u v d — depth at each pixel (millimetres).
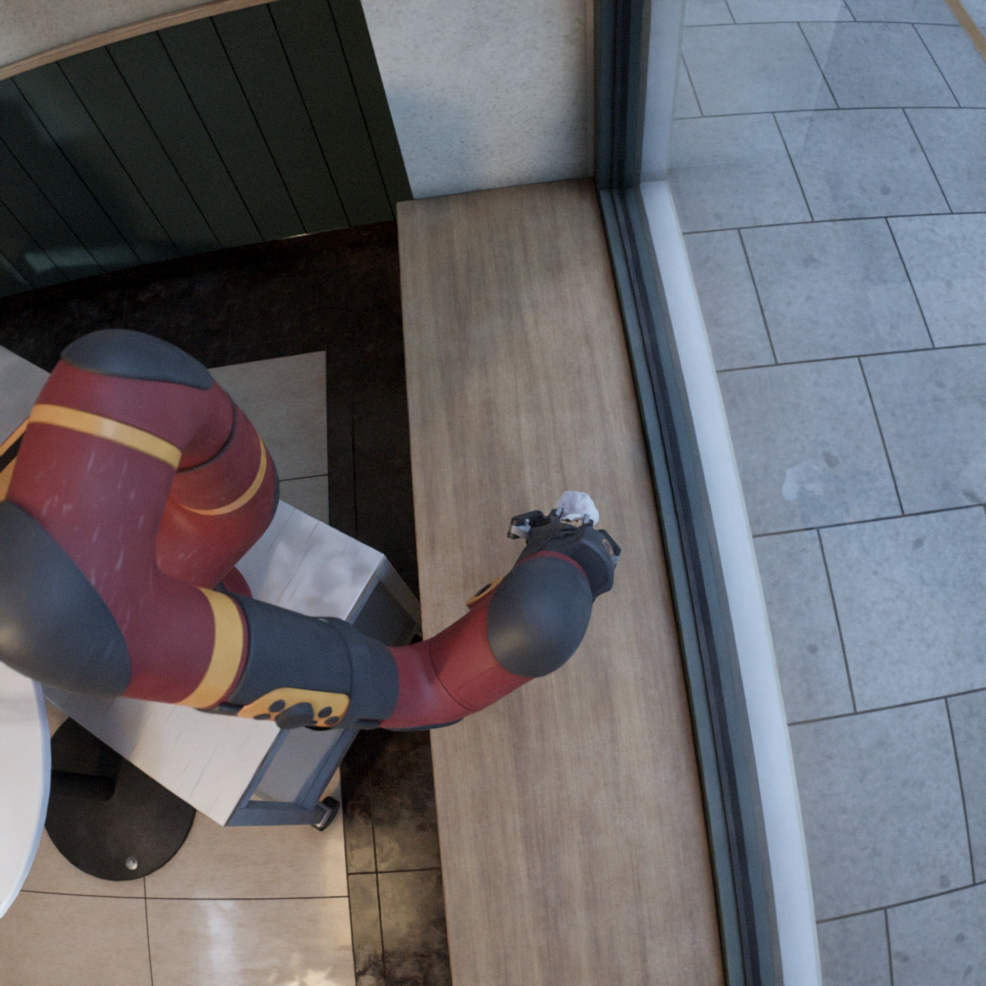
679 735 1076
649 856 1024
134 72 1501
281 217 1981
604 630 1137
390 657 739
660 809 1044
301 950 1530
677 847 1025
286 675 616
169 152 1726
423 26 1093
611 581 838
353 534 1839
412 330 1337
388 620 1536
